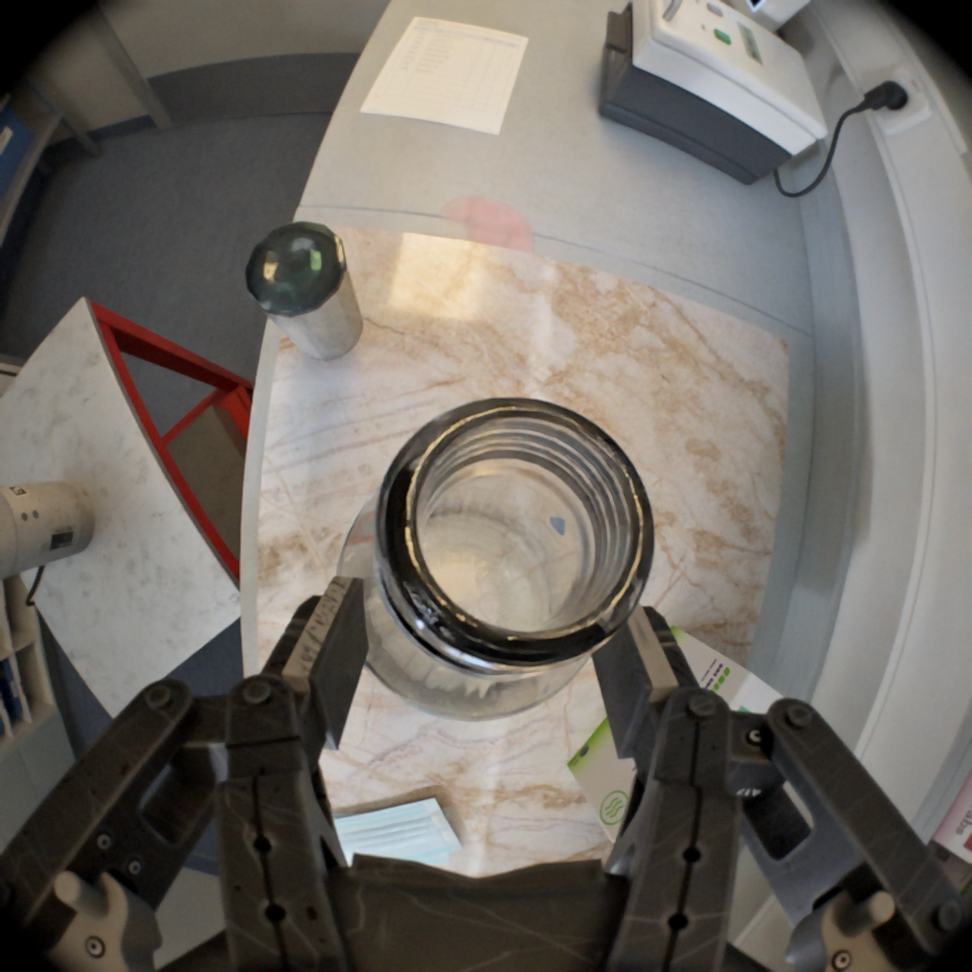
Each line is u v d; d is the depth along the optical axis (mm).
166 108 813
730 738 57
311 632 80
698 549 426
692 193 393
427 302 354
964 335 210
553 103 353
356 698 373
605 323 385
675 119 330
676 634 412
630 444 400
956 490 232
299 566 354
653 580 418
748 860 409
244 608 348
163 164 956
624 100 323
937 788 153
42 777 742
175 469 435
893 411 342
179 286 1048
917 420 309
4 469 337
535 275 369
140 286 1013
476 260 358
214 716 61
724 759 53
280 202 1083
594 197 373
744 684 303
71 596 377
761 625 458
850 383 386
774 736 56
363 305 344
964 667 196
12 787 571
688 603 430
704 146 361
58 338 343
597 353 386
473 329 363
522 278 367
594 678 416
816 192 387
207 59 652
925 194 208
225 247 1065
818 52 285
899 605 317
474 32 321
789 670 440
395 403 357
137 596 400
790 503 450
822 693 397
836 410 410
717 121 310
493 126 343
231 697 60
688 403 409
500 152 350
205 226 1038
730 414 420
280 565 351
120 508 388
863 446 388
